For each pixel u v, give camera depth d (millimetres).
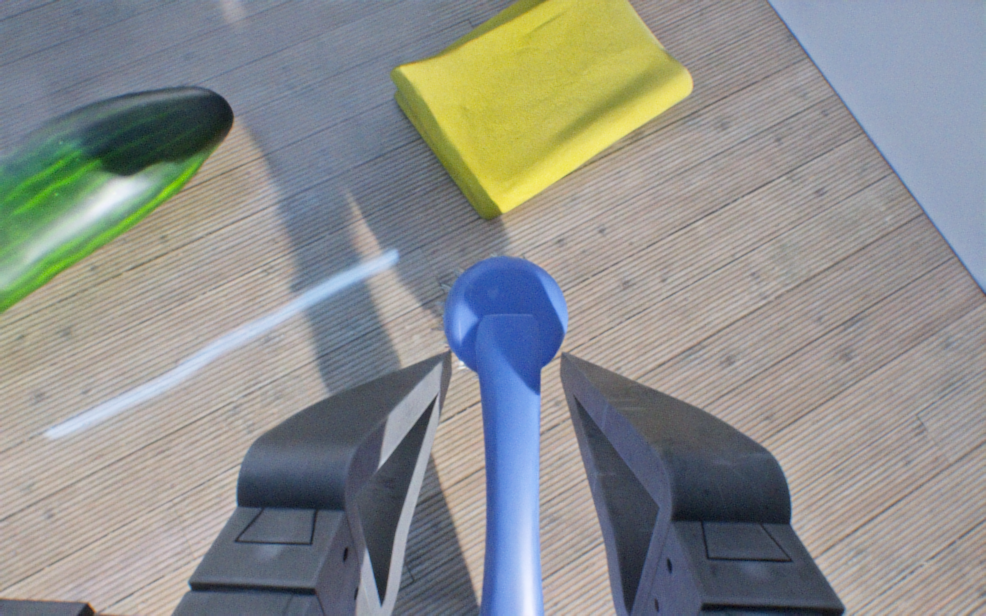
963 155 162
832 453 162
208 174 172
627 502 100
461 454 156
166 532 147
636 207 178
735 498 65
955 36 149
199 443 153
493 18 183
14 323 158
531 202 176
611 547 96
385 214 172
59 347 157
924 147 172
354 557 73
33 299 160
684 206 179
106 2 185
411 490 106
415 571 148
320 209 172
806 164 185
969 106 154
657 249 175
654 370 165
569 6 182
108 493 148
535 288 131
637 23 181
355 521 73
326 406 89
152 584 144
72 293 161
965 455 164
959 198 170
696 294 172
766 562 60
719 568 59
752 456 68
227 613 56
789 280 175
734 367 167
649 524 96
